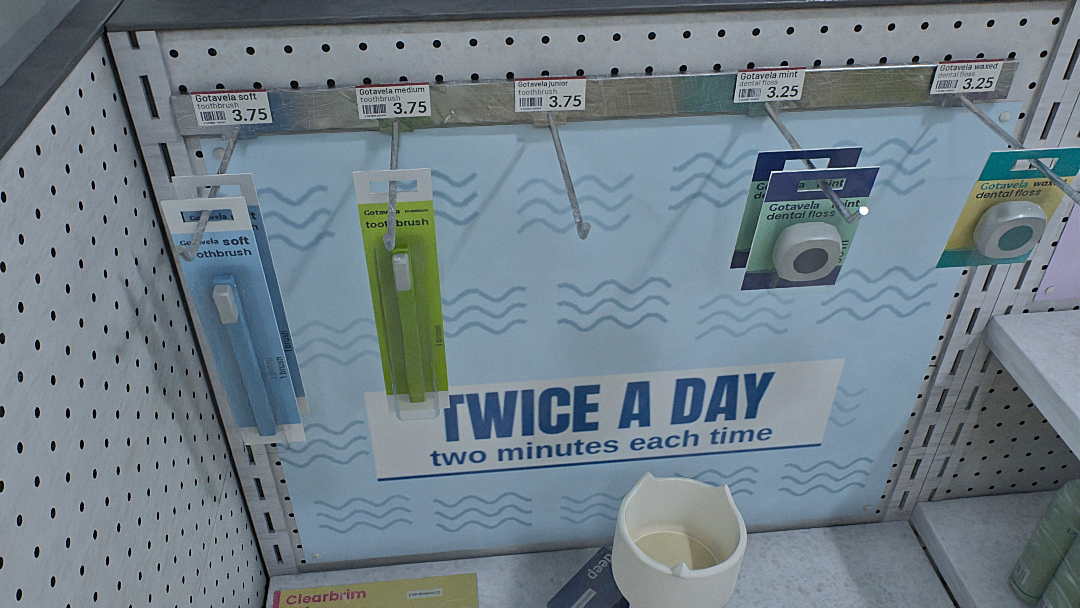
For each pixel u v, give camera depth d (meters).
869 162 0.695
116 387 0.562
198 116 0.603
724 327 0.783
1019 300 0.796
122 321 0.578
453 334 0.755
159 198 0.643
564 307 0.750
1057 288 0.798
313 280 0.706
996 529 0.931
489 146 0.651
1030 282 0.785
